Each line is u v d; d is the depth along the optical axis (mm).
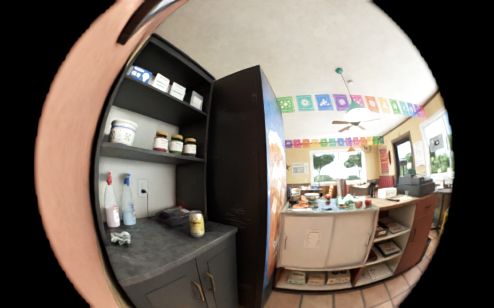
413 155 1139
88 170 216
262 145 687
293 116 2540
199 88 907
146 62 509
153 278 215
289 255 822
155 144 558
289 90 1670
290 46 866
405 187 531
